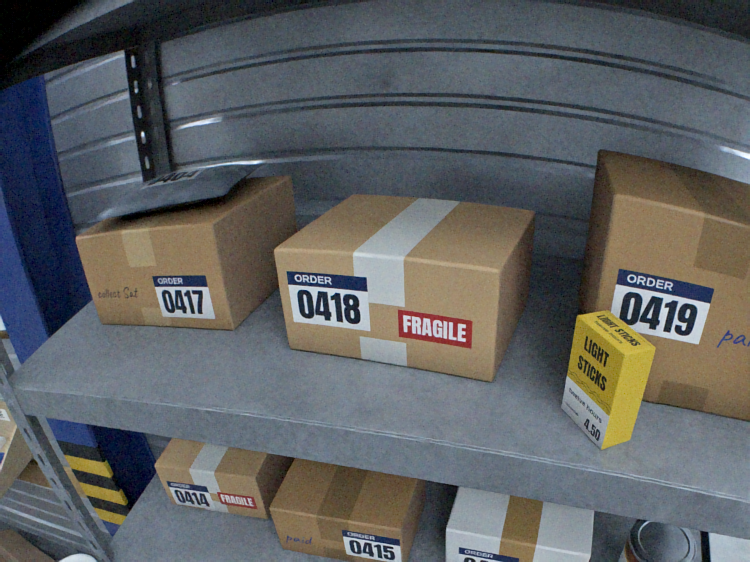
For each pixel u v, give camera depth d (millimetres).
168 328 612
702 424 497
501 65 553
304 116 651
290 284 501
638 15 451
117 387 533
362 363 547
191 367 551
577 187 666
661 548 730
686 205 372
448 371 529
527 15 488
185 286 559
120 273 561
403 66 575
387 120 643
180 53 567
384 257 456
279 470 925
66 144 693
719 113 523
